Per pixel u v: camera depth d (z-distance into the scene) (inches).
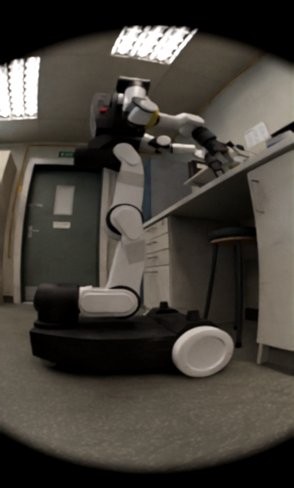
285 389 17.98
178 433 13.01
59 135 106.27
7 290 95.77
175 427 14.09
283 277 25.61
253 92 54.23
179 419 15.54
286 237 25.41
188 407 17.89
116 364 25.99
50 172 116.44
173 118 32.50
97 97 36.09
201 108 82.84
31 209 111.00
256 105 54.93
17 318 61.27
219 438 11.42
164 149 48.80
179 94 77.43
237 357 32.14
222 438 11.34
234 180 36.38
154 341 27.52
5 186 88.95
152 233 69.36
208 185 41.06
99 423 14.49
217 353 27.07
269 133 53.08
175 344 27.08
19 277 98.20
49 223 113.53
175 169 96.76
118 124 36.17
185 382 24.55
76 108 84.17
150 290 69.35
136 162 36.21
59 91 69.09
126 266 34.98
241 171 32.59
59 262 112.87
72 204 118.61
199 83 68.59
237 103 63.34
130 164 36.02
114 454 9.65
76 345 25.97
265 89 48.76
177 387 23.17
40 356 26.23
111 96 36.81
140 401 19.64
